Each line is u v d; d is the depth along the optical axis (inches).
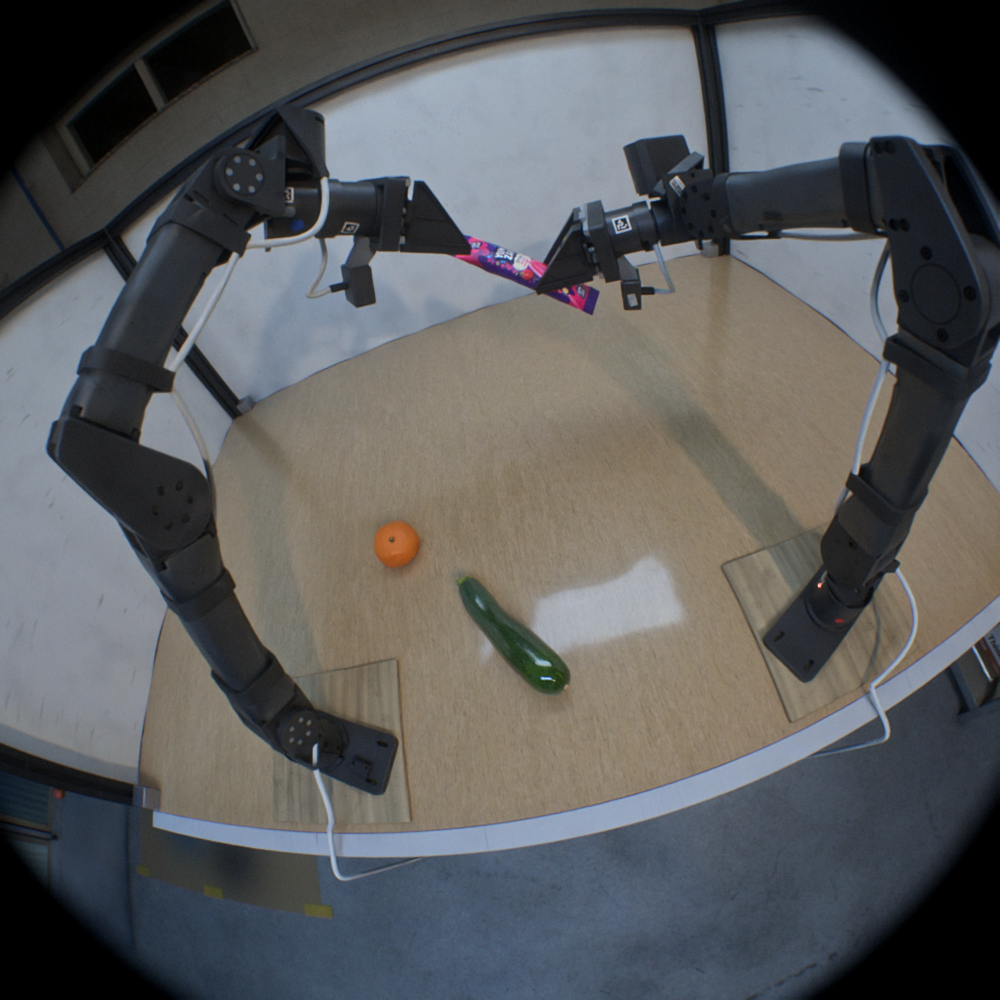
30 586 15.70
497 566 21.82
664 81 23.34
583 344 31.92
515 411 28.99
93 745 16.33
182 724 20.48
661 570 19.04
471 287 38.99
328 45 31.90
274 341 38.85
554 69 22.78
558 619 19.11
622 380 28.00
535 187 31.62
